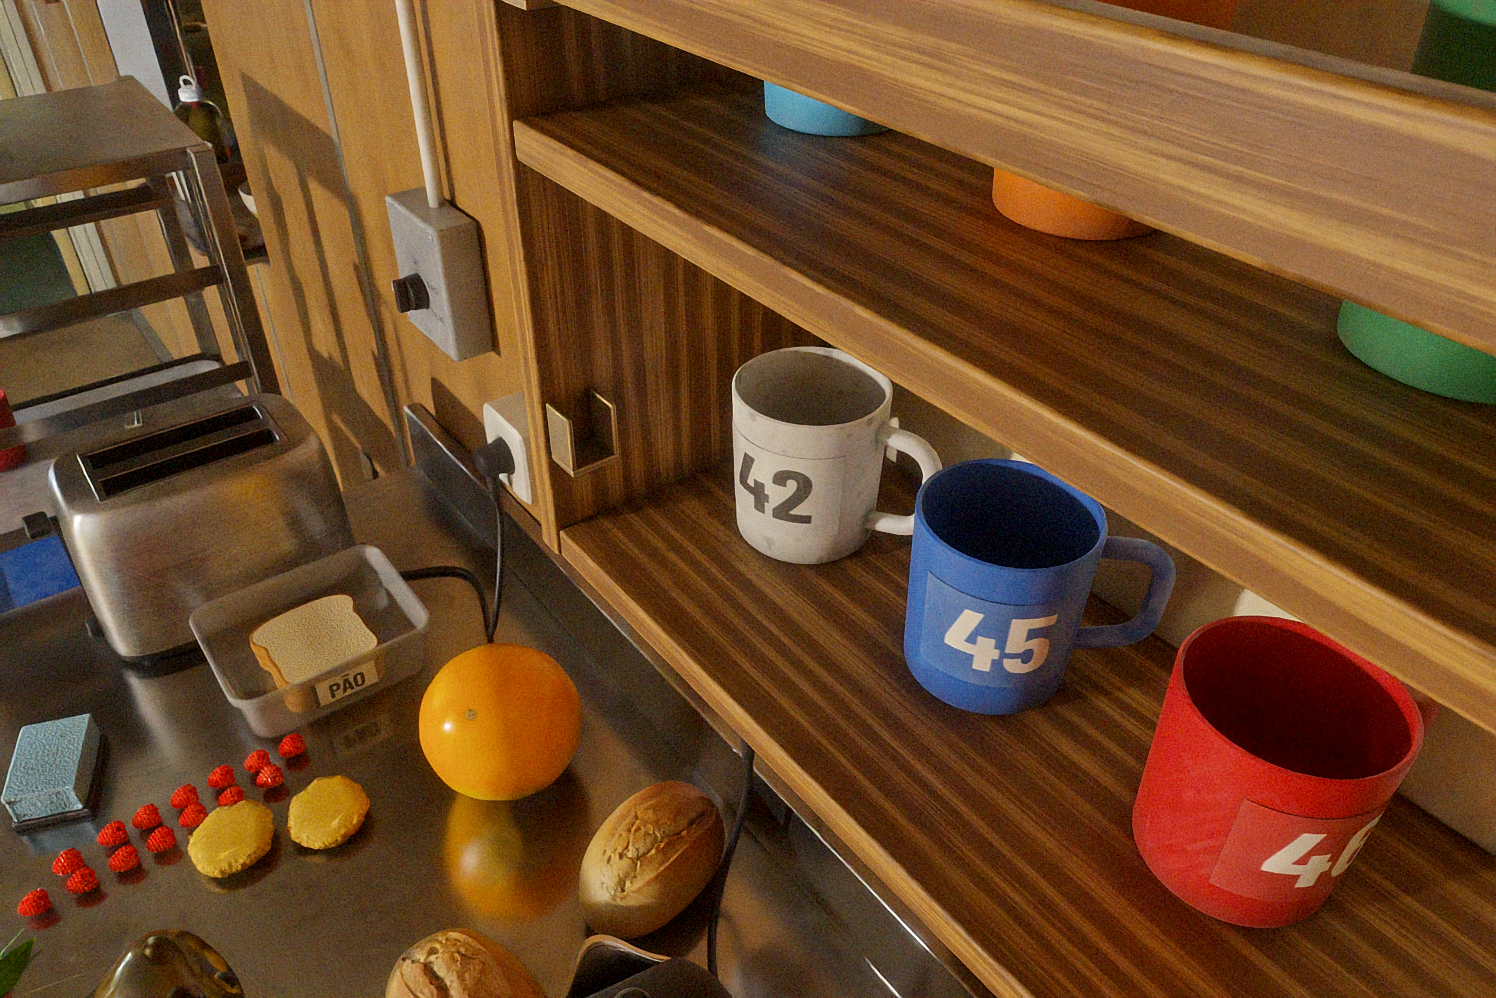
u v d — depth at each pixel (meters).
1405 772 0.357
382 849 0.969
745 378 0.563
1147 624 0.483
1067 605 0.449
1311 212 0.214
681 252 0.391
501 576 1.128
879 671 0.509
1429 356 0.280
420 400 1.403
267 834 0.958
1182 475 0.255
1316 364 0.298
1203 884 0.398
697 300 0.575
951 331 0.312
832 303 0.332
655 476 0.619
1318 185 0.211
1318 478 0.255
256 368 1.371
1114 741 0.477
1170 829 0.401
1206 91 0.222
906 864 0.426
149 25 2.545
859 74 0.299
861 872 0.850
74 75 2.837
